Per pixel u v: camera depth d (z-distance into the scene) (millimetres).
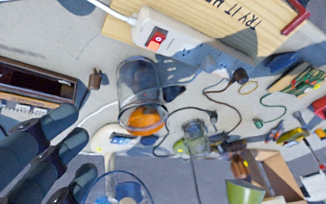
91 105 541
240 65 441
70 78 437
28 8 314
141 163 3209
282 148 1254
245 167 933
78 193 113
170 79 516
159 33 325
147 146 832
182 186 5239
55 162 107
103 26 348
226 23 388
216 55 402
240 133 912
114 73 462
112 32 358
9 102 389
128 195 559
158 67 473
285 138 1017
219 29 397
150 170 3597
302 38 485
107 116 598
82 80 460
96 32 369
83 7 328
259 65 538
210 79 547
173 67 482
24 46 365
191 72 509
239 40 431
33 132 91
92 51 401
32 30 344
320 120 970
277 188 1242
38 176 95
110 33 359
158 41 339
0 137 583
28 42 360
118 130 620
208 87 575
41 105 402
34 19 329
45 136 97
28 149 85
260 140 1047
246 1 358
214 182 5623
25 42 359
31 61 393
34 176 94
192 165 830
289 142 1041
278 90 626
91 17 344
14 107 403
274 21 407
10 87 362
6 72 363
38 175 95
